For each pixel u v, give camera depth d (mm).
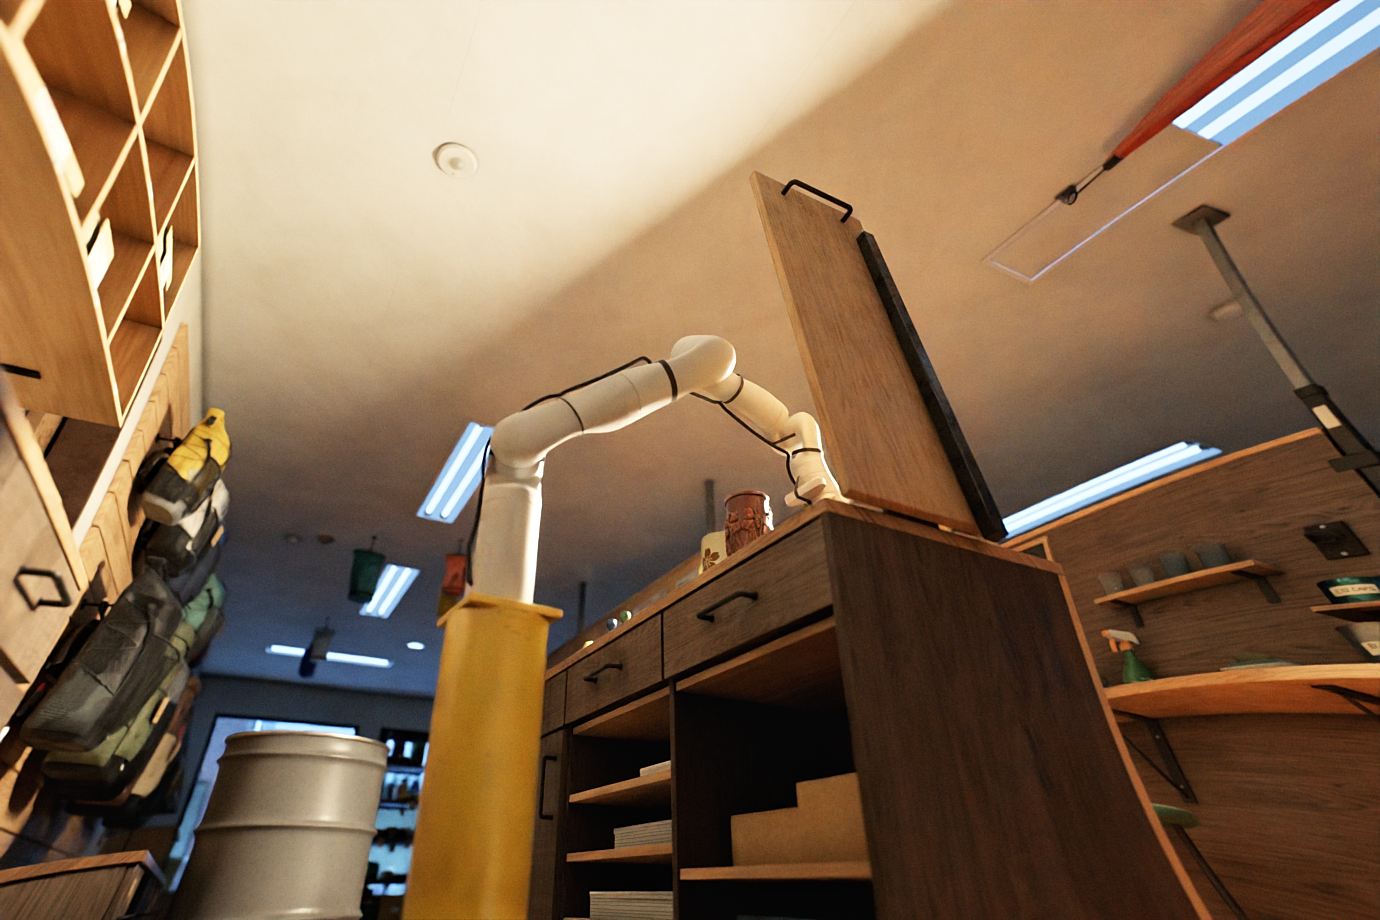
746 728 1425
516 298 3049
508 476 1194
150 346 1467
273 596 6194
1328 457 2226
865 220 2675
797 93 2261
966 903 882
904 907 842
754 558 1219
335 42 2161
